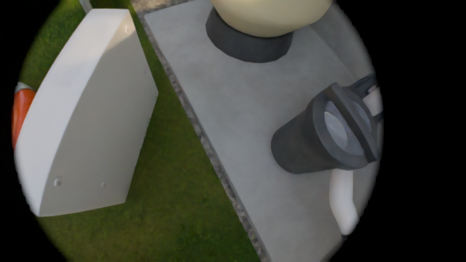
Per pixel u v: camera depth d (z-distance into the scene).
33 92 0.517
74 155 0.248
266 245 0.415
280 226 0.432
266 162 0.495
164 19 0.703
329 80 0.611
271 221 0.437
